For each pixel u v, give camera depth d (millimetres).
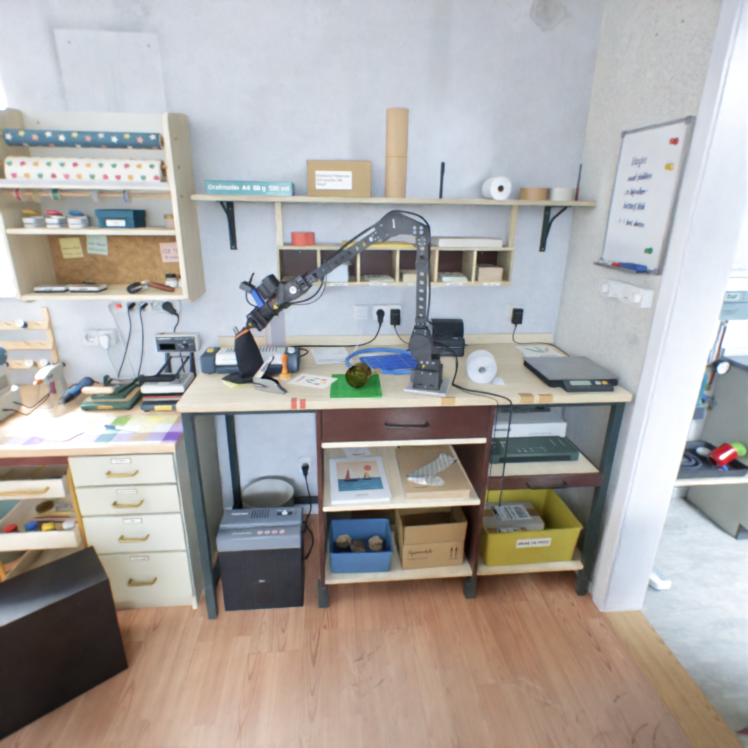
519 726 1456
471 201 1783
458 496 1753
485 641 1736
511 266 1919
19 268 1698
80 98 1737
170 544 1721
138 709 1487
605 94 1794
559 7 1780
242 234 1947
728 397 2313
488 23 1776
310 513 2423
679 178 1410
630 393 1630
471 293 2120
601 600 1859
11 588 1439
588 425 1953
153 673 1600
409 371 1772
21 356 2031
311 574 2034
